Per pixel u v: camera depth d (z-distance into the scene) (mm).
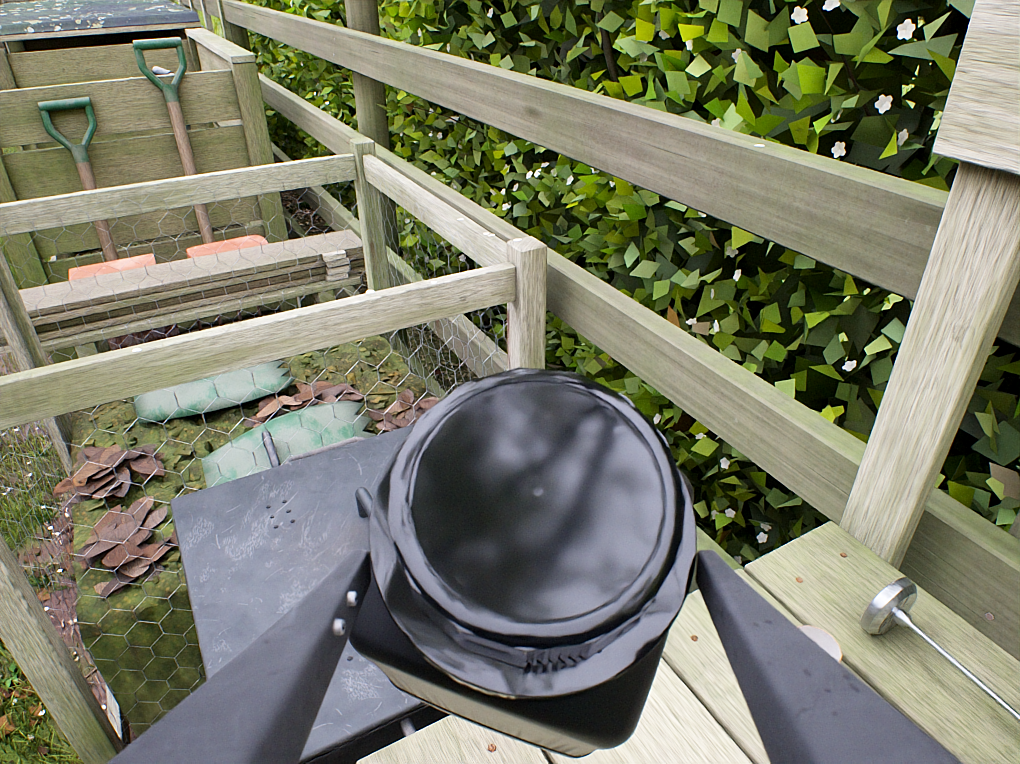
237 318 2558
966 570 629
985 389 976
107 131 2053
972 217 488
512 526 139
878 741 93
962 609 643
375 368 1641
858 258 641
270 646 118
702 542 1013
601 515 141
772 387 828
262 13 2472
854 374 1193
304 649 117
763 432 817
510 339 1167
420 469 145
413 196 1426
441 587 133
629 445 149
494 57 1743
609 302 1029
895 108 1006
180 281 1713
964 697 518
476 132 1919
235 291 1793
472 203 1419
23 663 957
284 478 895
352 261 1914
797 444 774
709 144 766
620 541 139
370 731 614
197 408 1433
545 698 142
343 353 1738
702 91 1276
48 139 1988
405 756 484
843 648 557
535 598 133
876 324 1053
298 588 741
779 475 813
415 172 1616
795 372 1154
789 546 654
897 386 580
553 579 134
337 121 2101
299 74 3322
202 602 724
